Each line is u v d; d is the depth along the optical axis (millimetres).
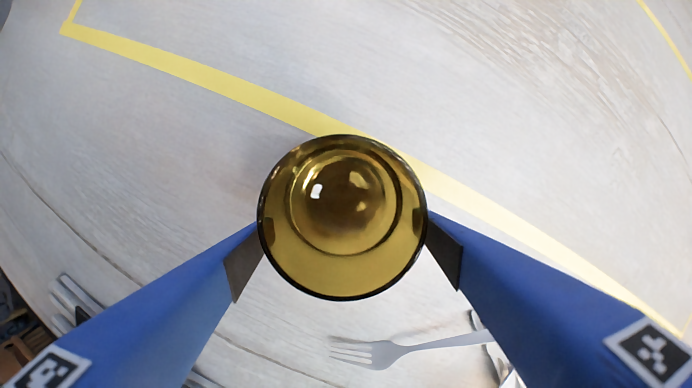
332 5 177
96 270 214
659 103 168
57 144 198
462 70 180
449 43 178
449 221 106
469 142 187
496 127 185
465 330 207
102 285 216
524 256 64
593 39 167
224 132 192
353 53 182
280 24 180
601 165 184
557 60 174
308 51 182
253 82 186
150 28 181
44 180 204
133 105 191
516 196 191
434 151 189
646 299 201
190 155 195
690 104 162
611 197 187
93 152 197
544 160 186
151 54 184
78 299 208
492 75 179
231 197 198
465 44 177
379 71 183
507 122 184
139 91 189
